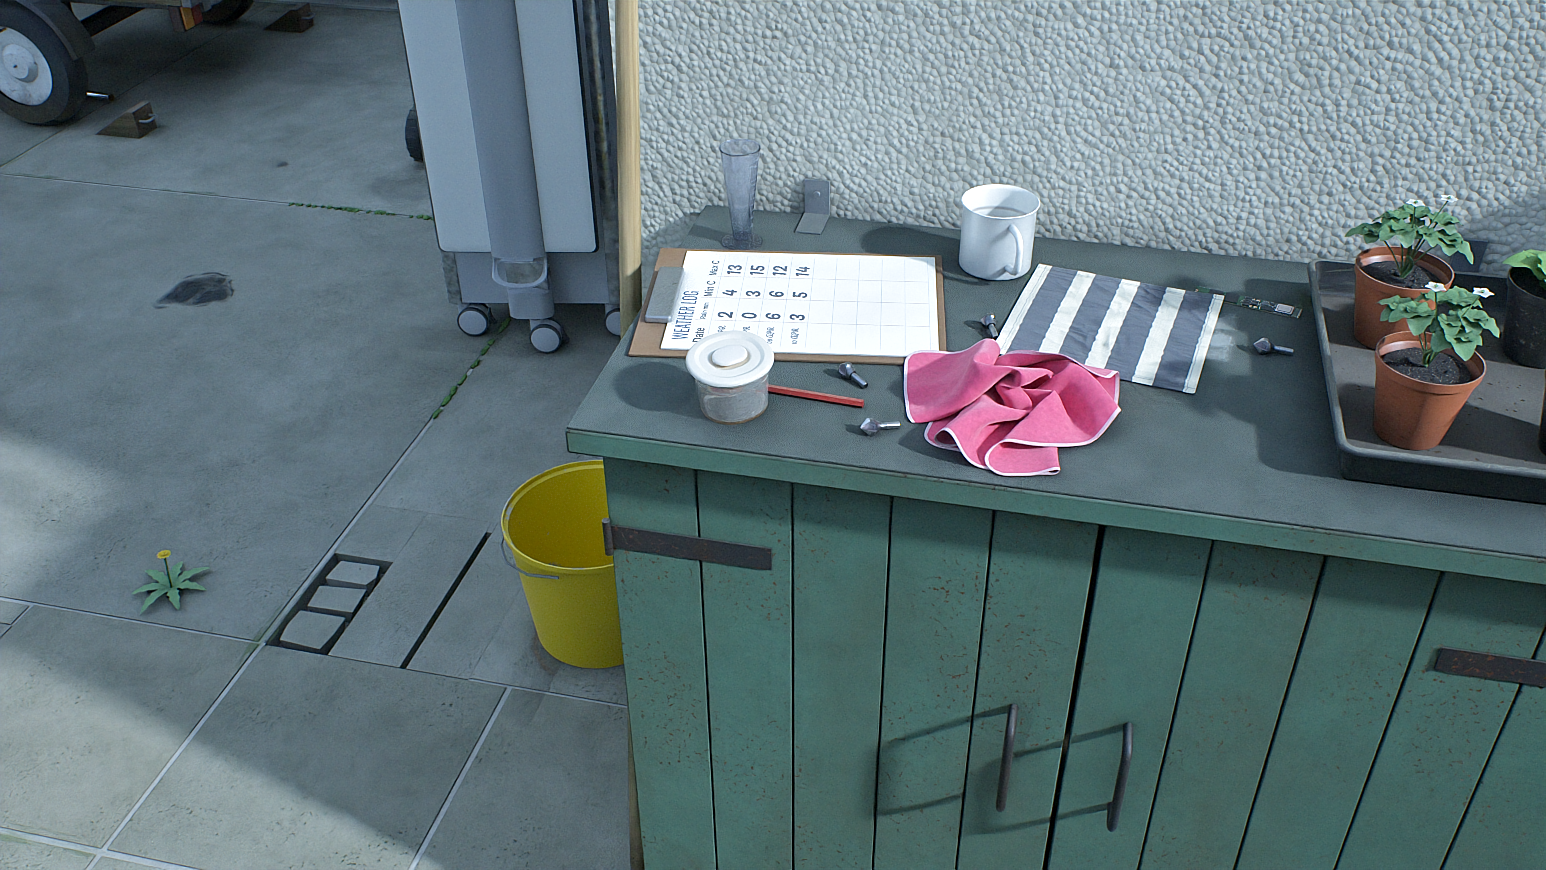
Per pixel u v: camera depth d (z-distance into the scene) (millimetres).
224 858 1994
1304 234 1508
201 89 4501
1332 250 1510
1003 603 1310
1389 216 1314
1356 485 1188
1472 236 1465
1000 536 1264
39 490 2725
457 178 2847
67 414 2945
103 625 2402
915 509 1270
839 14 1490
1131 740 1342
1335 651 1249
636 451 1271
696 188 1654
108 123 4273
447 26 2660
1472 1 1334
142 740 2182
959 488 1207
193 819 2052
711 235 1591
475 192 2864
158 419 2925
